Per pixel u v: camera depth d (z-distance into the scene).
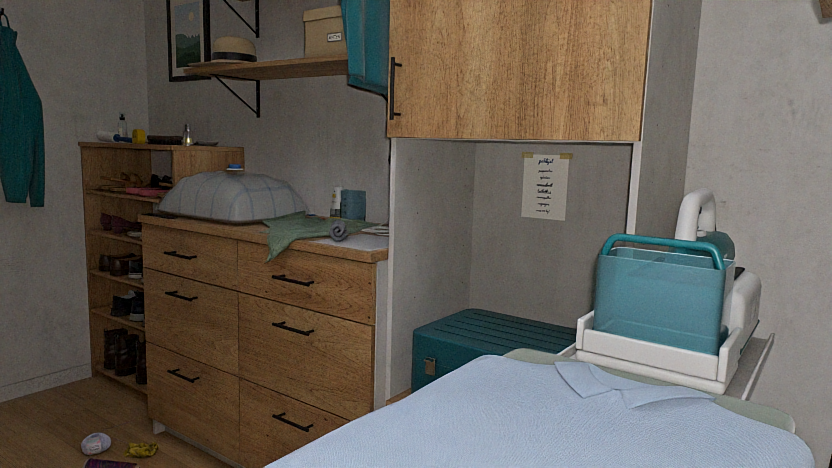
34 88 2.562
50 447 2.328
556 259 1.839
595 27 1.255
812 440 1.493
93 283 2.968
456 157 1.881
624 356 0.873
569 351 0.957
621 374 0.829
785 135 1.463
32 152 2.609
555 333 1.697
